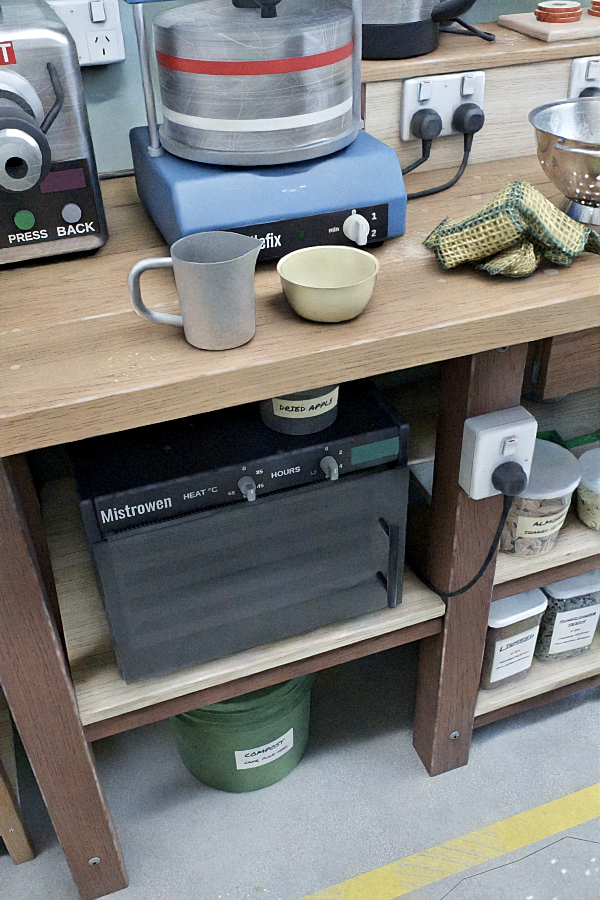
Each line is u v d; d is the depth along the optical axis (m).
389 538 0.999
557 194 1.059
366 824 1.325
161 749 1.445
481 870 1.261
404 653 1.599
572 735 1.444
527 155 1.186
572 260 0.896
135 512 0.909
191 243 0.761
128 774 1.408
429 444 1.386
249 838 1.312
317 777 1.394
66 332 0.798
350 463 0.978
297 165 0.868
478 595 1.159
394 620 1.134
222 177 0.847
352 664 1.581
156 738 1.463
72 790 1.087
